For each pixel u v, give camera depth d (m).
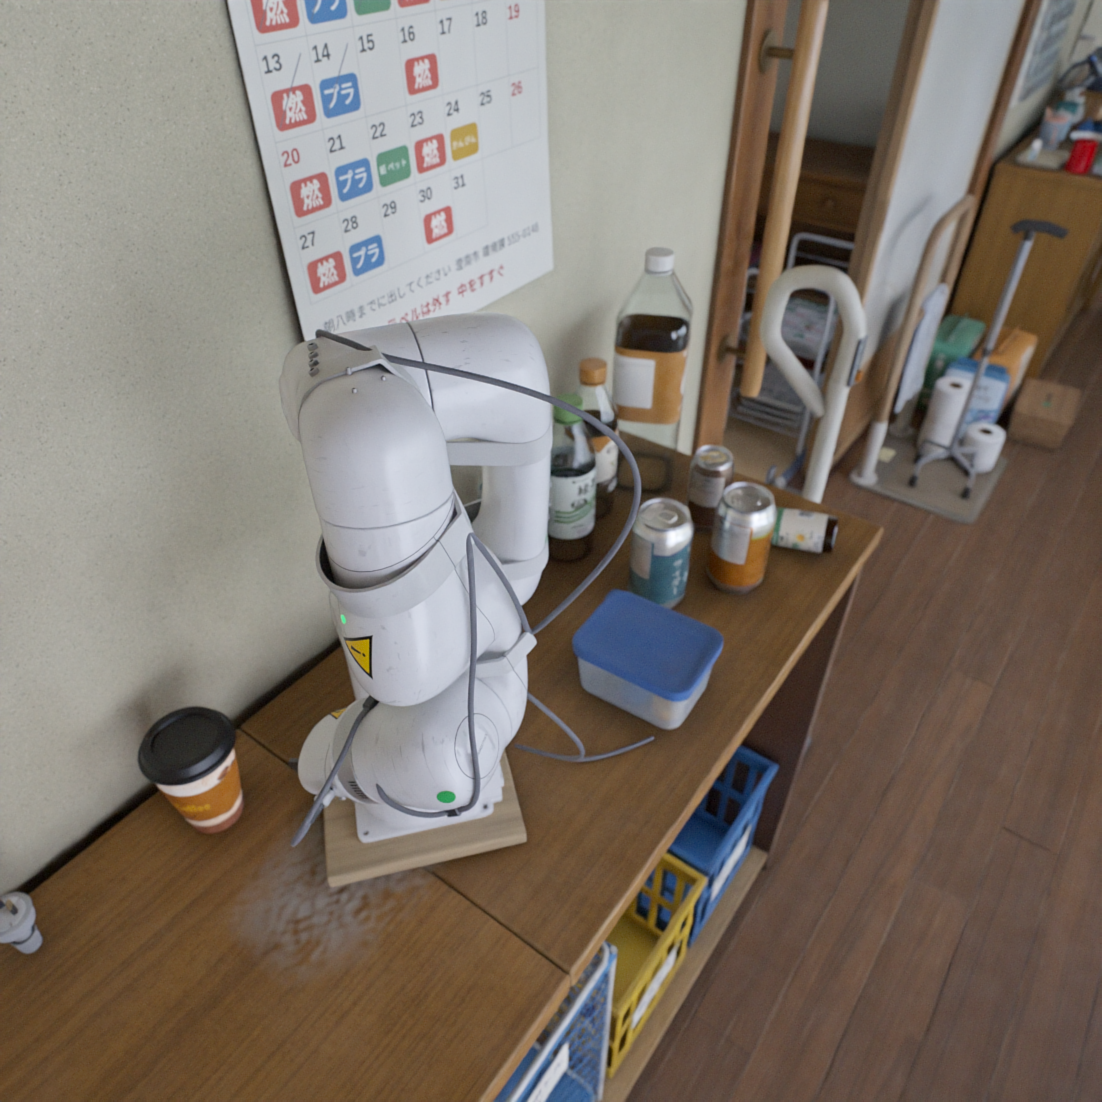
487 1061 0.664
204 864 0.792
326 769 0.603
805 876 1.748
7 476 0.630
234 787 0.799
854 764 1.957
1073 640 2.252
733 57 1.258
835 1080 1.462
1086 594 2.387
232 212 0.696
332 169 0.750
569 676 0.966
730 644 1.003
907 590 2.404
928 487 2.765
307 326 0.790
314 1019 0.688
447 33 0.797
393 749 0.548
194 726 0.773
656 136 1.171
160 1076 0.657
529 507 0.618
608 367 1.315
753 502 1.001
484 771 0.557
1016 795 1.891
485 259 0.958
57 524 0.677
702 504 1.125
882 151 2.162
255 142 0.688
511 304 1.051
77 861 0.795
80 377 0.646
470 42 0.825
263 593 0.895
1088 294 3.741
